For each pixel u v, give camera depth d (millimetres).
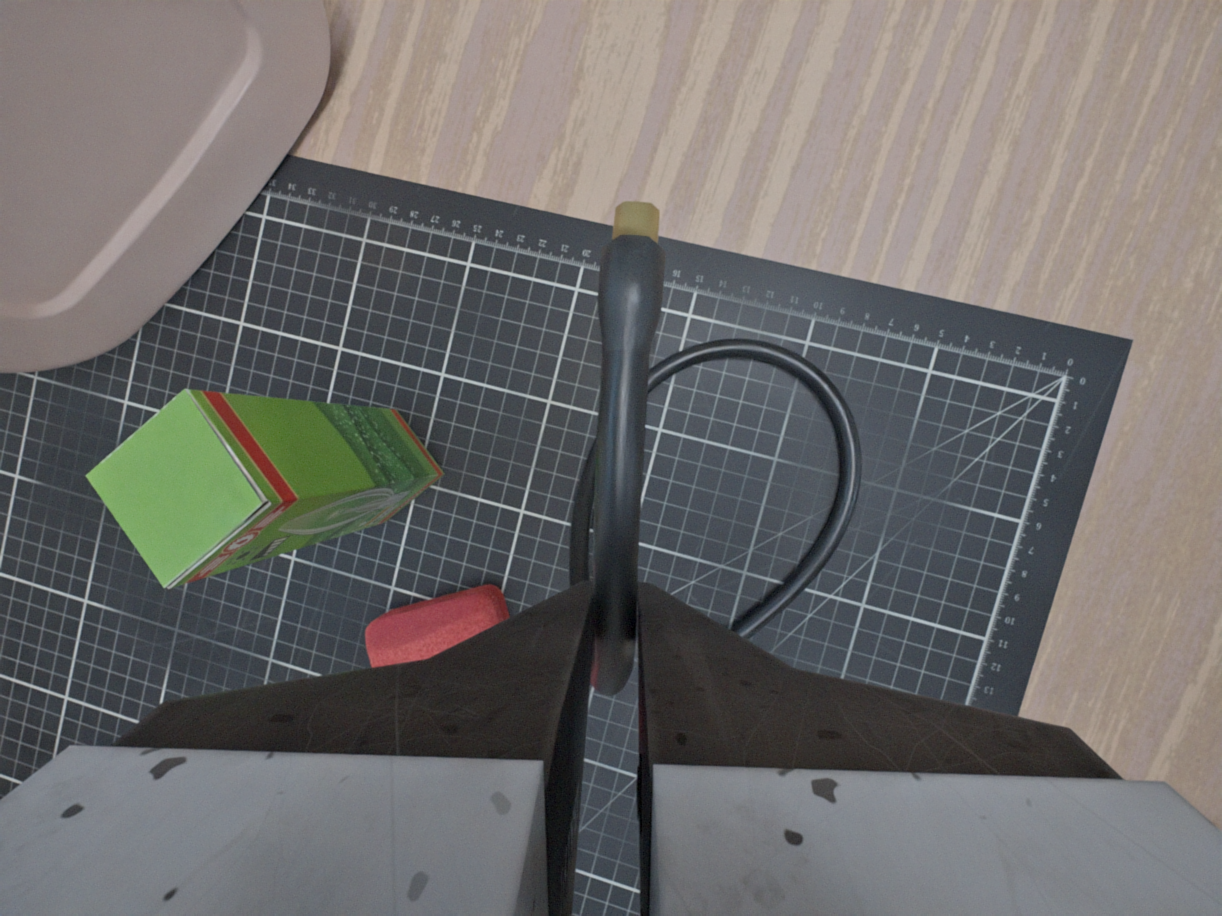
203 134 219
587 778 242
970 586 222
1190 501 215
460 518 245
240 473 136
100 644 266
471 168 242
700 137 231
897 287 224
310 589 253
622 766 240
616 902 242
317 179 247
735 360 230
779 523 230
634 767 240
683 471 233
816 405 227
